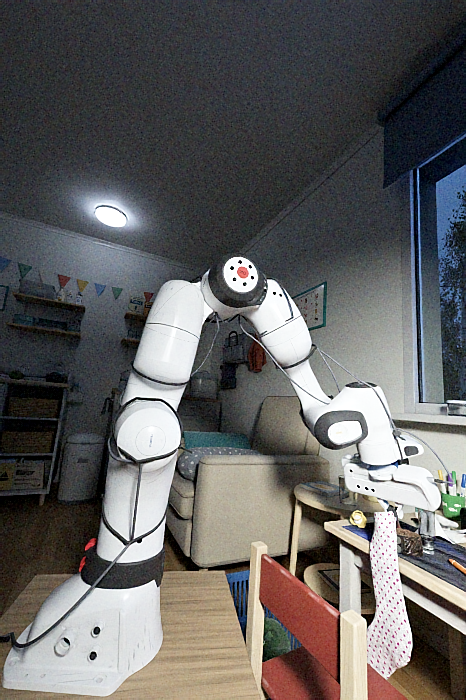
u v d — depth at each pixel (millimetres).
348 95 1598
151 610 486
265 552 654
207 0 1275
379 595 676
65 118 1859
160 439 442
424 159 1351
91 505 2304
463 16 1272
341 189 1963
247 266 553
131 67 1547
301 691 595
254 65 1493
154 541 498
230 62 1488
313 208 2209
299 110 1693
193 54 1468
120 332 3247
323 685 612
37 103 1781
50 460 2642
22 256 2941
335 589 1118
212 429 3098
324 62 1460
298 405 1736
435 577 606
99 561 475
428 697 939
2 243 2884
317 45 1396
